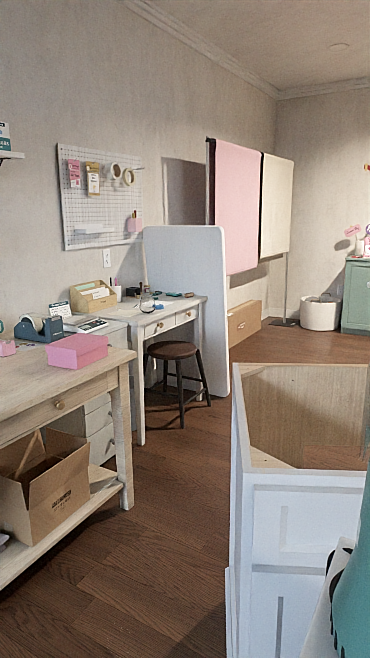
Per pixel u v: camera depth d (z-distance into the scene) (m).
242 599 0.838
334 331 4.903
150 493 2.123
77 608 1.511
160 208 3.296
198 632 1.419
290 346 4.384
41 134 2.286
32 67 2.192
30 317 2.025
